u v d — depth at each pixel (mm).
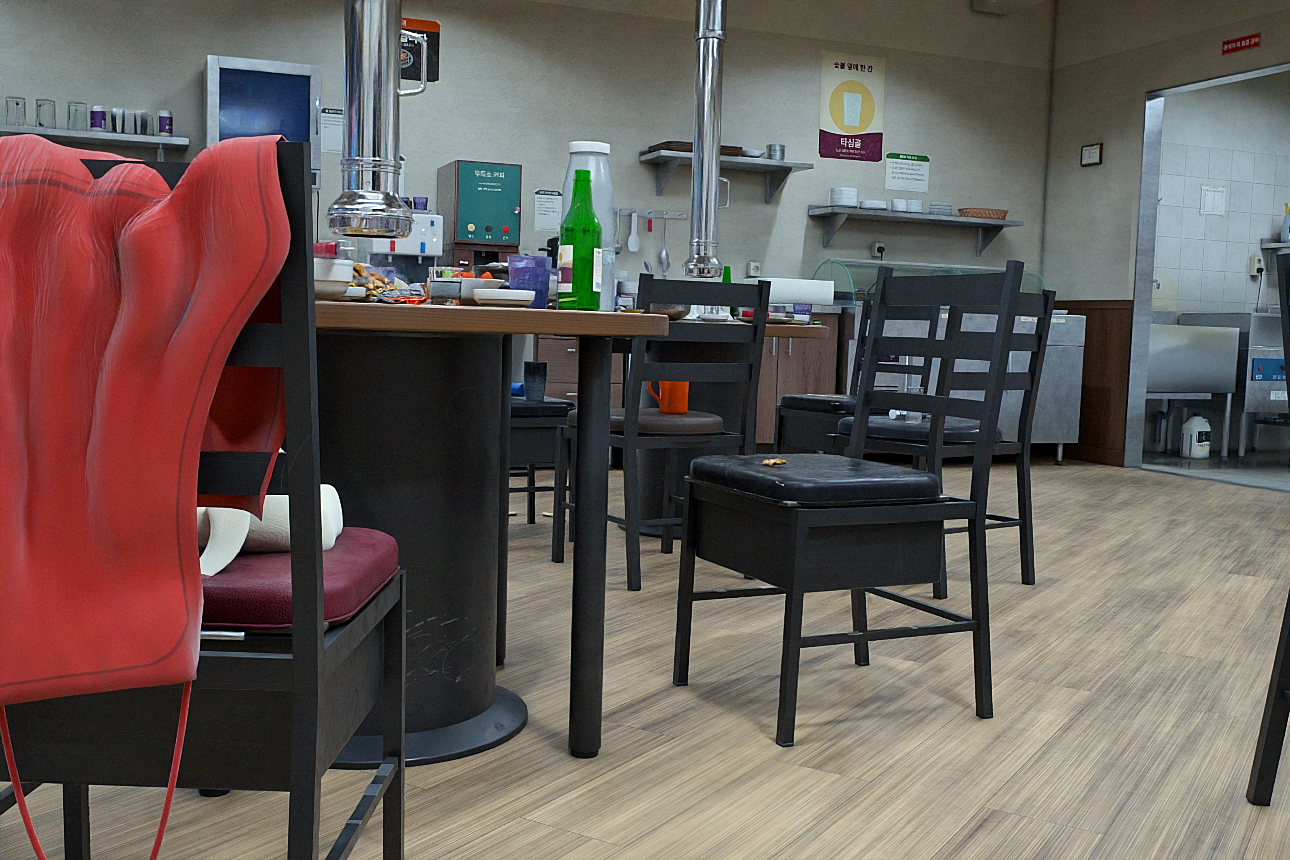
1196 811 1906
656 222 6799
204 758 1181
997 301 2326
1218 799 1958
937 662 2741
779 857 1698
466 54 6334
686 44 6770
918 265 7089
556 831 1763
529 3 6430
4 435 966
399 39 2134
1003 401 6882
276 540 1315
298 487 1069
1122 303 7130
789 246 7112
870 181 7270
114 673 990
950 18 7372
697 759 2077
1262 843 1788
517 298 1802
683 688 2486
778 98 7003
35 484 991
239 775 1182
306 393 1051
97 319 991
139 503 1002
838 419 4692
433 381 2025
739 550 2324
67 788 1515
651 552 3981
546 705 2347
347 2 2106
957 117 7451
